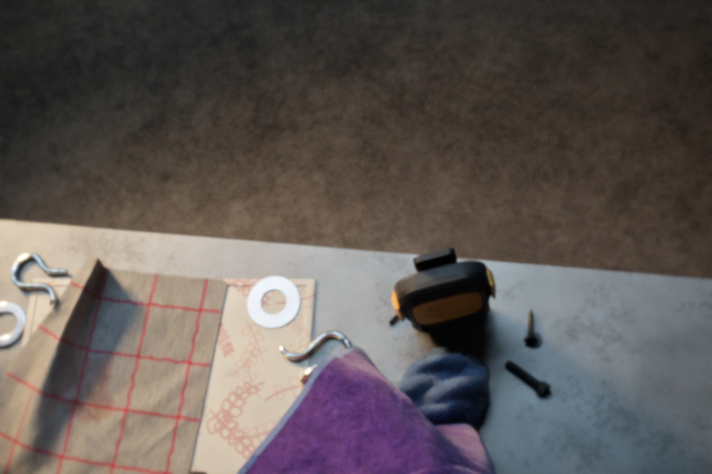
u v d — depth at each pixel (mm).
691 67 1900
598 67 1929
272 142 1984
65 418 916
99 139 2046
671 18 1939
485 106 1939
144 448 897
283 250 941
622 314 874
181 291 940
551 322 881
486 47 1979
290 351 907
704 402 840
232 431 891
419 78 1980
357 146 1953
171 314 934
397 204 1901
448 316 845
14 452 911
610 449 839
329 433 715
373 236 1888
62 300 956
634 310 873
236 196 1958
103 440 905
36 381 923
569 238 1829
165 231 1957
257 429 888
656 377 852
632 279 882
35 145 2064
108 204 1995
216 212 1953
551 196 1860
